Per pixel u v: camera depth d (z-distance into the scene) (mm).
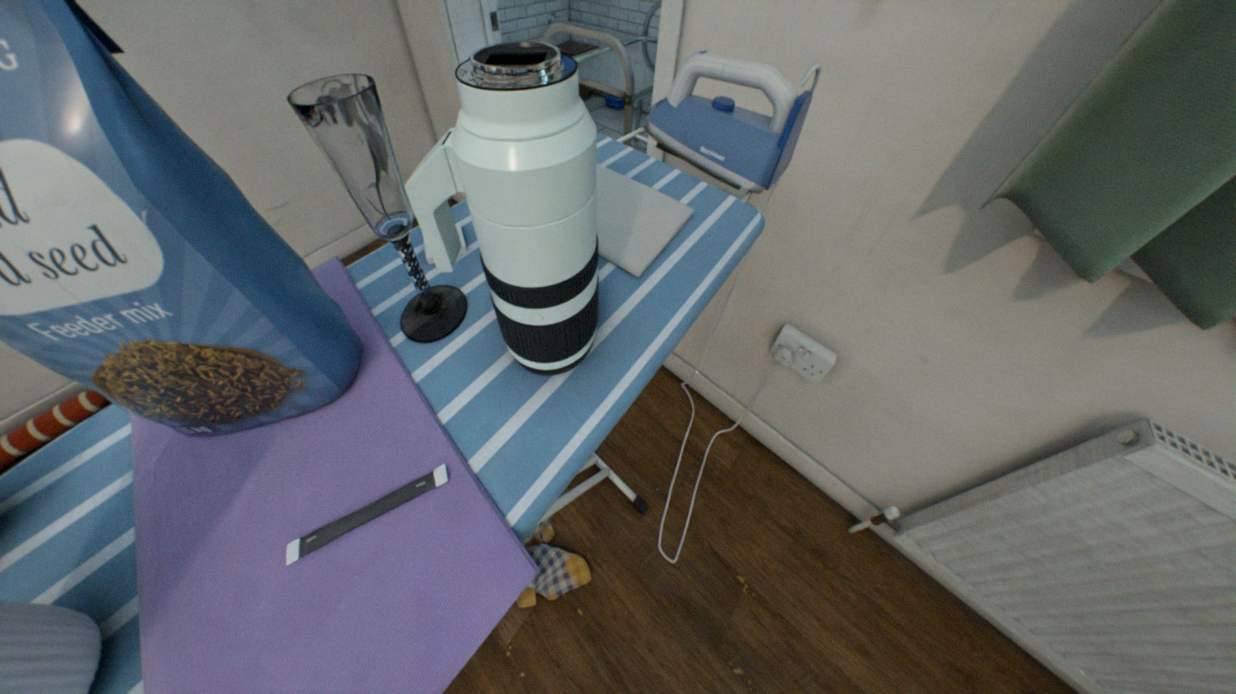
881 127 553
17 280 140
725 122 497
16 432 1027
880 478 917
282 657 175
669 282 373
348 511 223
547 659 825
